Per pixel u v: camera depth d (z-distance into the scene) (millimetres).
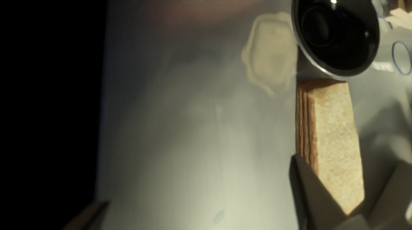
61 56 579
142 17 152
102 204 57
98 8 672
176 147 134
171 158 130
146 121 130
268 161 165
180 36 163
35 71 540
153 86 139
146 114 132
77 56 599
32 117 508
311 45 235
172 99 143
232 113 163
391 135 272
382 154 247
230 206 139
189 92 151
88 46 621
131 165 119
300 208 68
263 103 182
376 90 291
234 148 154
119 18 143
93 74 604
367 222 192
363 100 266
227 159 149
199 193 132
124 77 132
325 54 236
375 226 186
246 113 170
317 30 261
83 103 569
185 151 136
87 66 603
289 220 157
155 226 115
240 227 138
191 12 176
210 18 184
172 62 152
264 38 211
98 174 110
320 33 262
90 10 658
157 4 162
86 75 594
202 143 143
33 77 534
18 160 473
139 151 123
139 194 116
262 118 176
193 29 171
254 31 207
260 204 150
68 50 592
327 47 257
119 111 125
